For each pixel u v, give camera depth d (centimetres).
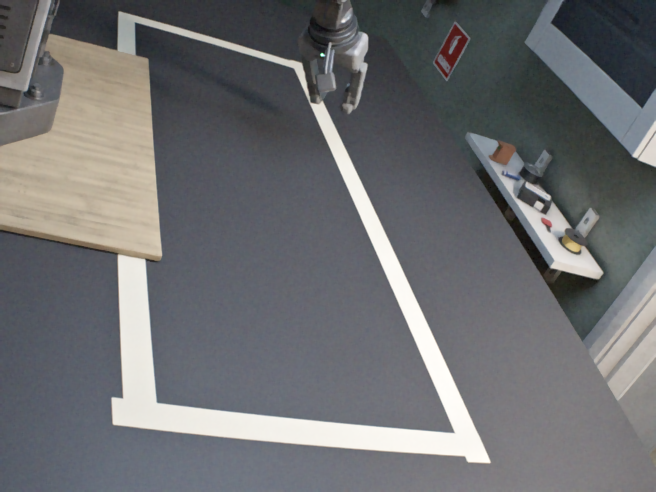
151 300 75.7
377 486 68.8
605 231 147.2
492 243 117.7
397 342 87.5
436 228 113.7
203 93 116.8
